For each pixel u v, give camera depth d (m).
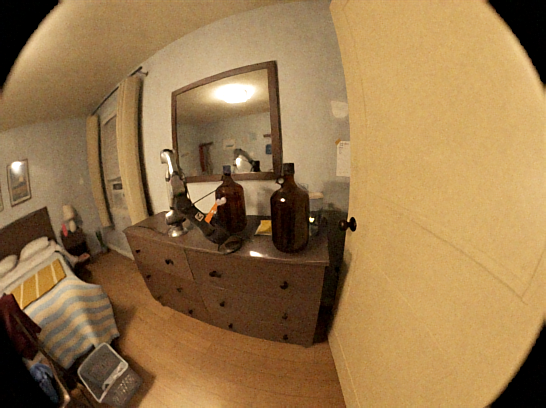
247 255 0.682
